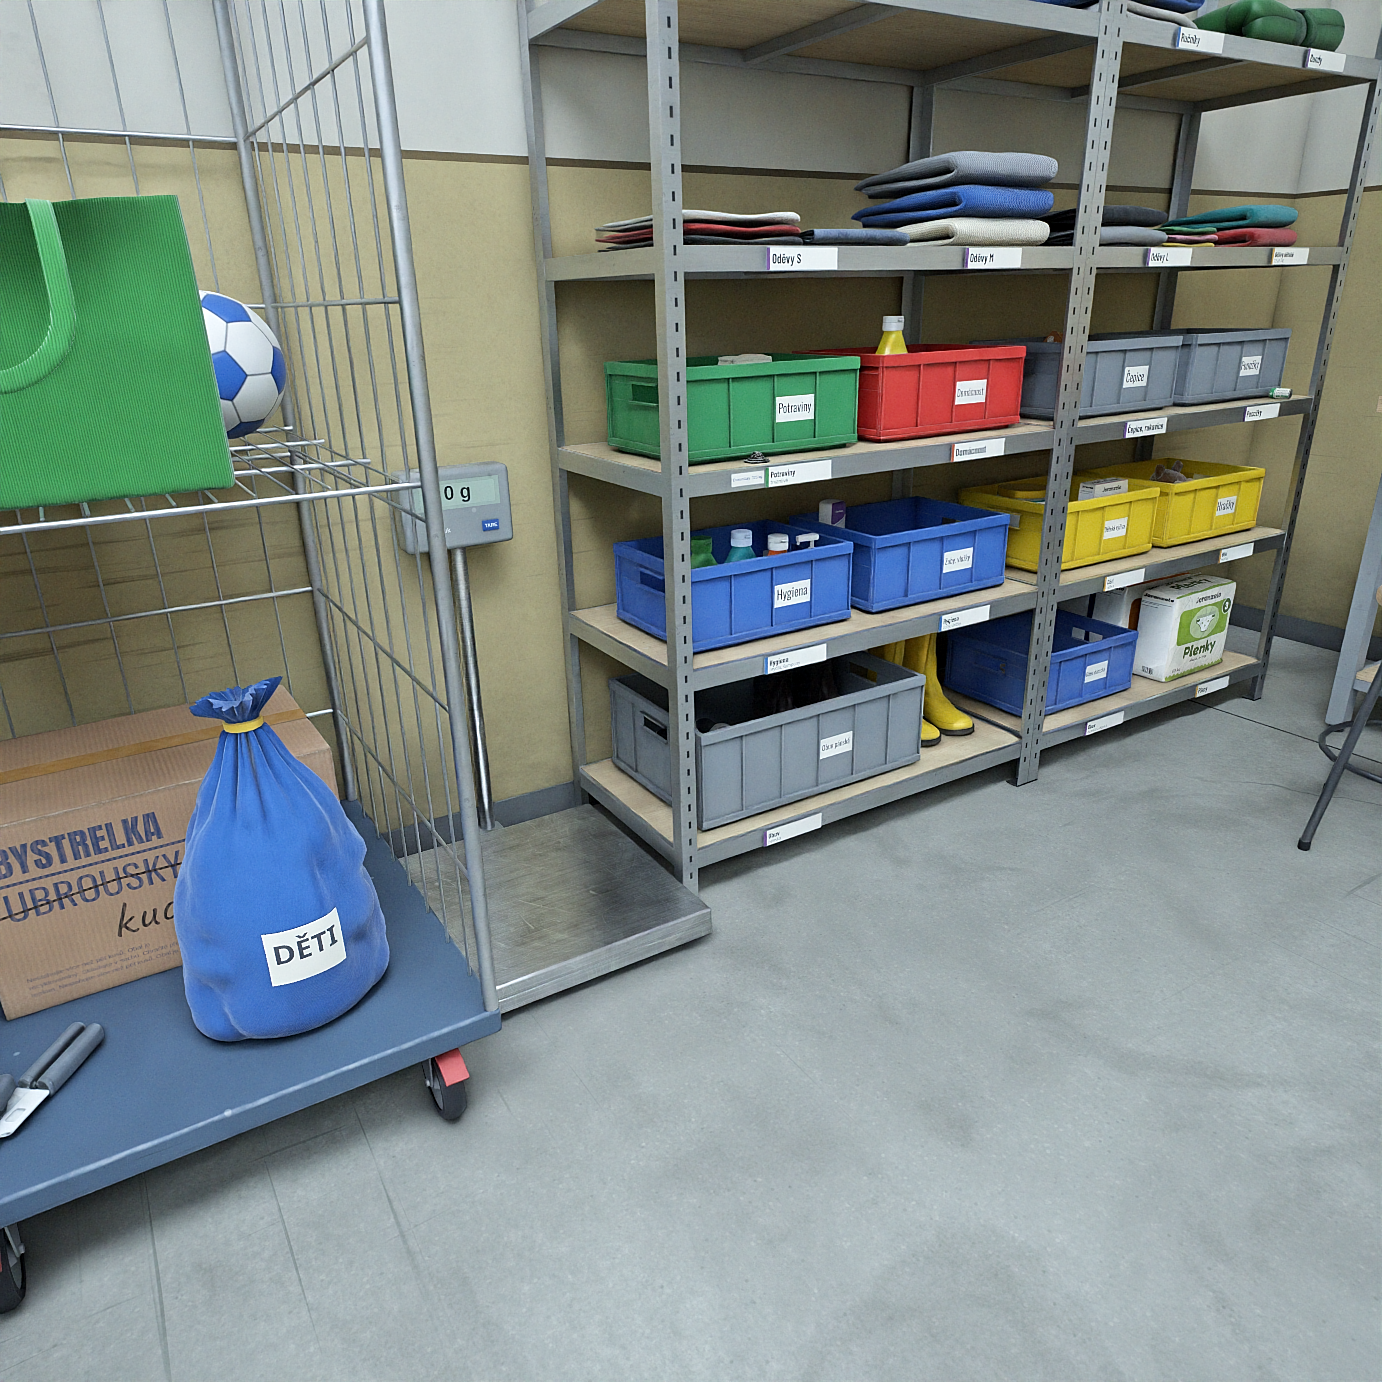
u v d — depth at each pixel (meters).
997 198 1.934
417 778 2.180
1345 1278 1.236
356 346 1.855
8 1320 1.228
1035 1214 1.330
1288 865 2.115
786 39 1.935
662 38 1.474
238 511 1.834
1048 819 2.323
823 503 2.246
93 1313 1.233
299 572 1.922
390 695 2.092
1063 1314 1.200
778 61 2.097
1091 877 2.089
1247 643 3.436
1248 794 2.414
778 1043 1.645
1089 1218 1.323
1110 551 2.516
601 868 2.015
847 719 2.179
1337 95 3.010
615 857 2.054
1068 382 2.141
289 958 1.323
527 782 2.330
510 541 2.129
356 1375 1.152
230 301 1.494
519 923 1.843
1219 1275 1.243
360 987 1.435
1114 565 2.493
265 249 1.693
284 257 1.752
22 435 1.039
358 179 1.776
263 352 1.499
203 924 1.299
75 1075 1.340
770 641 2.005
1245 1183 1.369
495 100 1.855
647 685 2.338
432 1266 1.279
